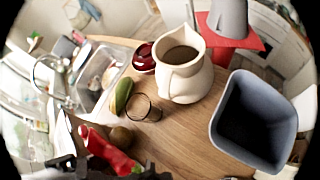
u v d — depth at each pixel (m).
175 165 0.229
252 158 0.081
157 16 2.081
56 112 0.368
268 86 0.097
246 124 0.193
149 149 0.270
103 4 1.194
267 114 0.123
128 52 0.447
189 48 0.231
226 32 0.315
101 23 1.419
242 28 0.262
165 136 0.269
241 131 0.194
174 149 0.248
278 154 0.059
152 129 0.289
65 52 0.748
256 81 0.113
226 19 0.270
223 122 0.223
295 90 0.330
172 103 0.295
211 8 0.301
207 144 0.222
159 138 0.273
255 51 0.748
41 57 0.209
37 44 0.484
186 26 0.162
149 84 0.346
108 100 0.392
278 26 0.264
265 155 0.099
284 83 0.615
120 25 1.751
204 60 0.169
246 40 0.295
